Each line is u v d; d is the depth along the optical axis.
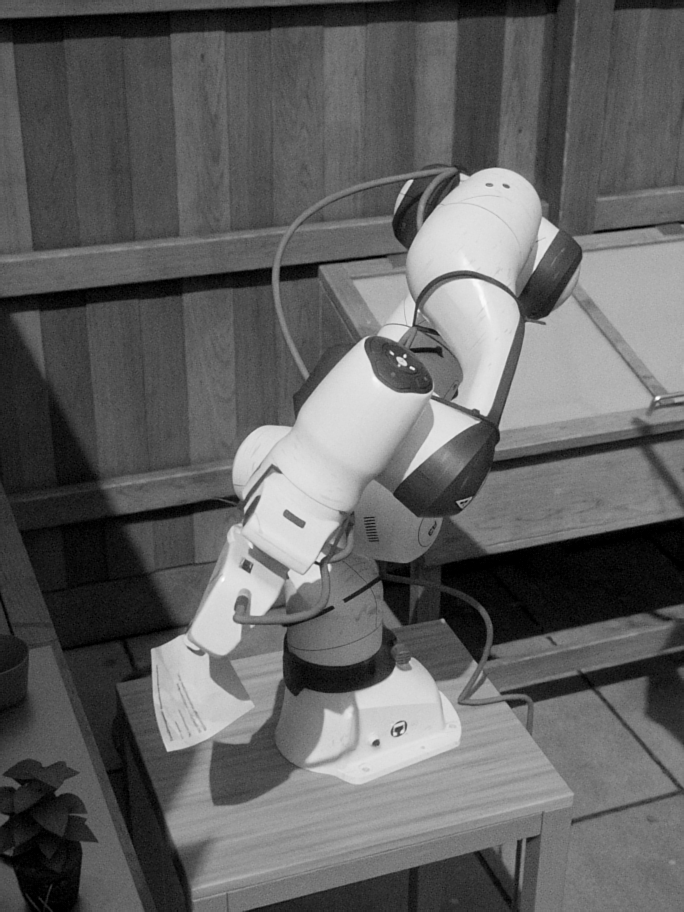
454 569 3.638
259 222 3.027
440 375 1.622
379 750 1.723
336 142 3.013
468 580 3.611
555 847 1.719
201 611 1.202
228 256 2.989
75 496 3.102
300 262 3.057
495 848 2.775
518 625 3.442
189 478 3.189
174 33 2.782
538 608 3.510
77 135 2.798
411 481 1.291
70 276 2.879
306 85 2.929
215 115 2.884
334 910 2.622
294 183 3.013
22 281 2.847
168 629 3.445
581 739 3.072
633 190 3.336
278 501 1.213
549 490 2.729
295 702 1.699
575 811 2.873
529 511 2.733
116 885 1.460
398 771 1.714
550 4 3.053
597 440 2.678
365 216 3.109
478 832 1.661
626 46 3.166
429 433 1.284
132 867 1.485
